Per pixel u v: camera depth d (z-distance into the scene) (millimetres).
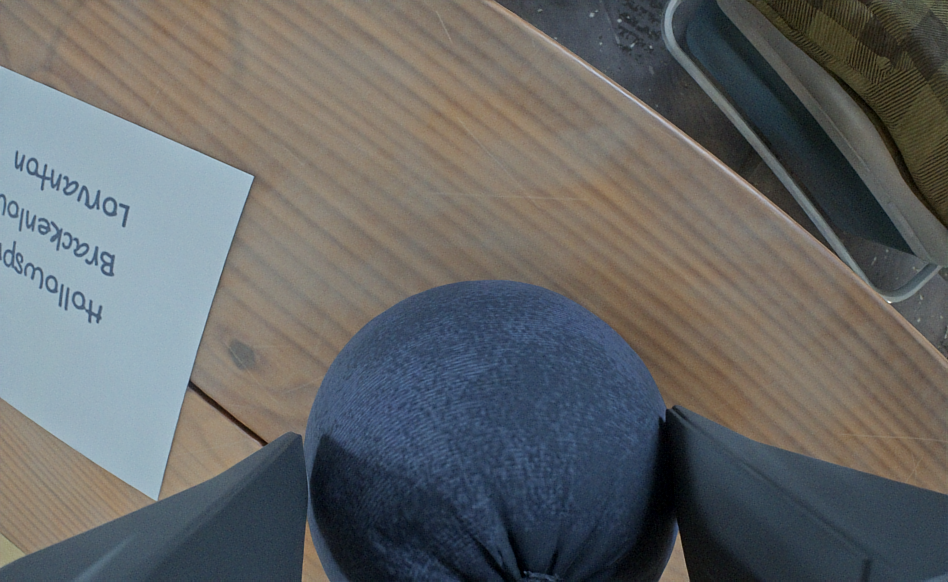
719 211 182
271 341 206
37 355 219
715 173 180
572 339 129
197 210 202
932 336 875
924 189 511
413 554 109
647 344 190
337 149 194
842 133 589
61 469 228
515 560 107
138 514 85
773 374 186
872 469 186
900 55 475
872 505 70
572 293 191
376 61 189
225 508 91
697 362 189
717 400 190
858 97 522
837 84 541
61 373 219
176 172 201
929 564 53
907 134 501
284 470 116
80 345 216
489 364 121
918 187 514
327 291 201
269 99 195
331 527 121
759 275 183
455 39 185
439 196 192
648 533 113
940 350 876
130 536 78
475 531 106
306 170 196
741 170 889
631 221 186
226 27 193
